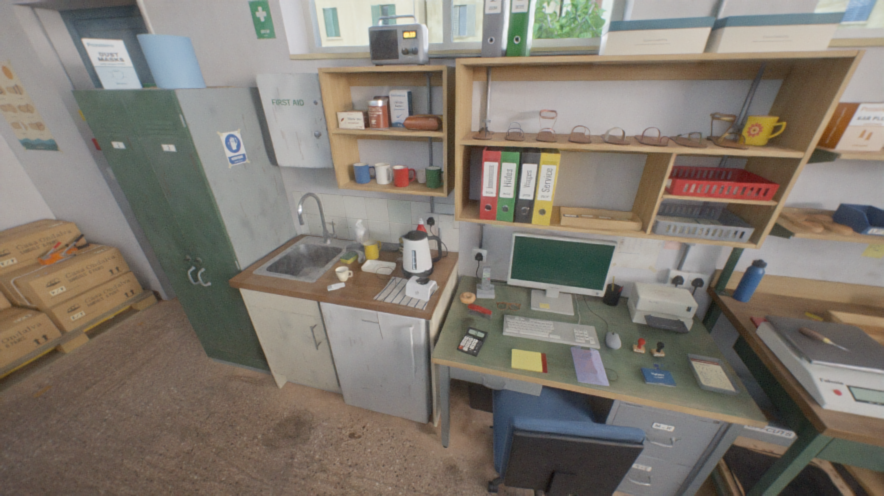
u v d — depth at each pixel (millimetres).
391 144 1742
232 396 2087
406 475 1663
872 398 1006
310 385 2144
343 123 1556
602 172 1544
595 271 1596
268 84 1598
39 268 2370
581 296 1801
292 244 2042
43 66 2082
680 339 1499
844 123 1111
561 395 1553
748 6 1160
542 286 1714
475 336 1505
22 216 2651
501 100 1506
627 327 1573
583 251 1562
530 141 1319
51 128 2329
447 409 1611
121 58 1483
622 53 1110
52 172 2557
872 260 1436
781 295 1566
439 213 1859
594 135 1451
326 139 1660
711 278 1652
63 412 1992
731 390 1217
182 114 1392
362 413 1975
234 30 1664
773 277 1539
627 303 1722
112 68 1478
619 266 1744
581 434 1006
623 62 1202
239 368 2290
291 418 1947
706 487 1607
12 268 2347
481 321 1619
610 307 1712
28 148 2492
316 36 1759
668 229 1381
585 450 1012
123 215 2589
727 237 1286
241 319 1977
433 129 1453
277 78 1572
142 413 1983
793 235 1228
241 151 1694
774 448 1580
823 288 1506
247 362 2197
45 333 2307
